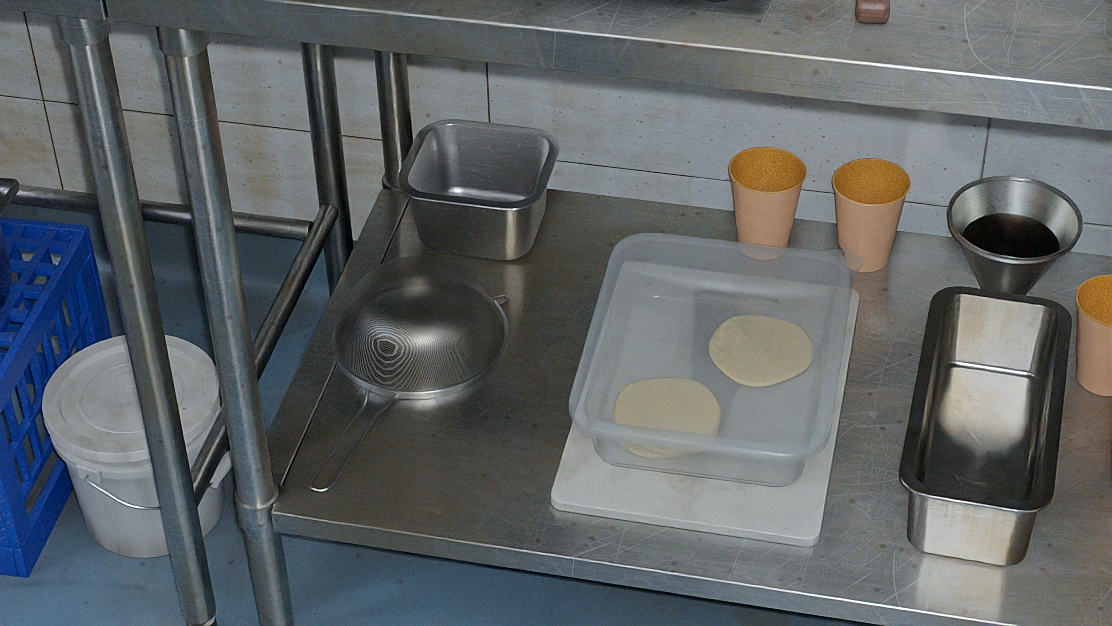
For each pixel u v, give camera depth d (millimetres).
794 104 2442
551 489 2173
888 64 1611
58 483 2488
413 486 2180
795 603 2068
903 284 2413
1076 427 2227
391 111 2496
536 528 2131
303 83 2585
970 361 2298
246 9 1712
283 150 2662
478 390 2291
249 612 2381
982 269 2332
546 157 2448
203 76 1816
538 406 2269
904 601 2046
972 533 2053
